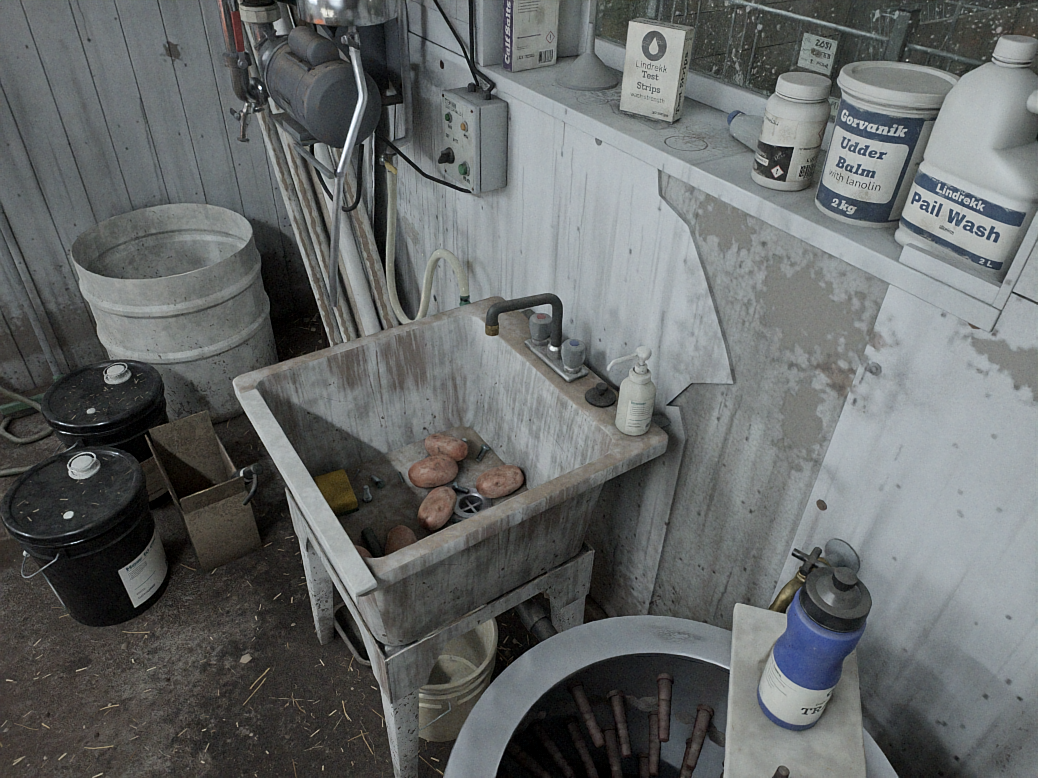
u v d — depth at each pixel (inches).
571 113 53.38
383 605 47.11
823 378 42.79
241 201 108.66
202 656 73.83
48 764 65.24
